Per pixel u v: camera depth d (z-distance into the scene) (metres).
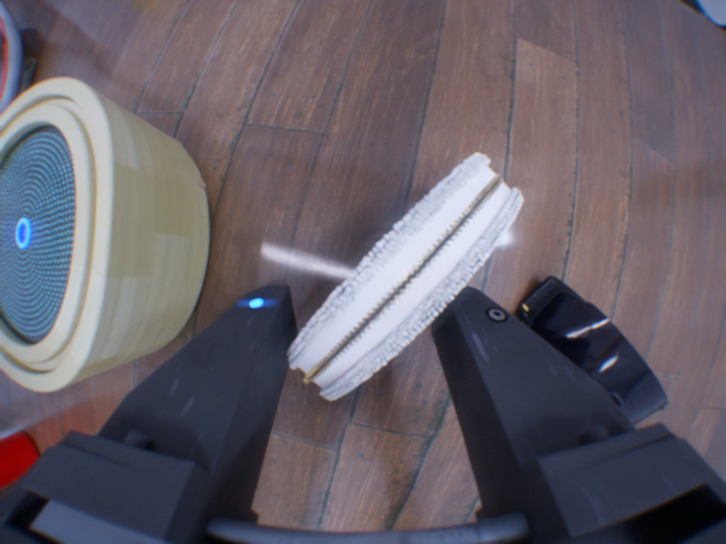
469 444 0.060
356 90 0.144
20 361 0.081
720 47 0.127
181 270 0.120
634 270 0.139
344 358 0.081
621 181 0.138
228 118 0.147
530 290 0.143
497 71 0.140
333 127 0.145
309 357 0.087
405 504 0.149
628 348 0.095
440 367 0.146
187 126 0.148
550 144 0.140
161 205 0.100
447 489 0.148
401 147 0.144
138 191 0.086
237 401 0.052
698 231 0.135
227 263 0.149
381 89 0.143
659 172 0.136
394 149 0.144
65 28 0.152
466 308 0.083
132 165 0.083
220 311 0.150
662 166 0.136
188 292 0.131
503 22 0.138
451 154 0.143
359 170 0.145
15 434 0.155
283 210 0.147
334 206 0.146
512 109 0.141
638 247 0.139
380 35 0.142
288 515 0.153
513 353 0.063
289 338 0.096
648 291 0.139
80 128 0.073
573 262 0.141
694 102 0.132
